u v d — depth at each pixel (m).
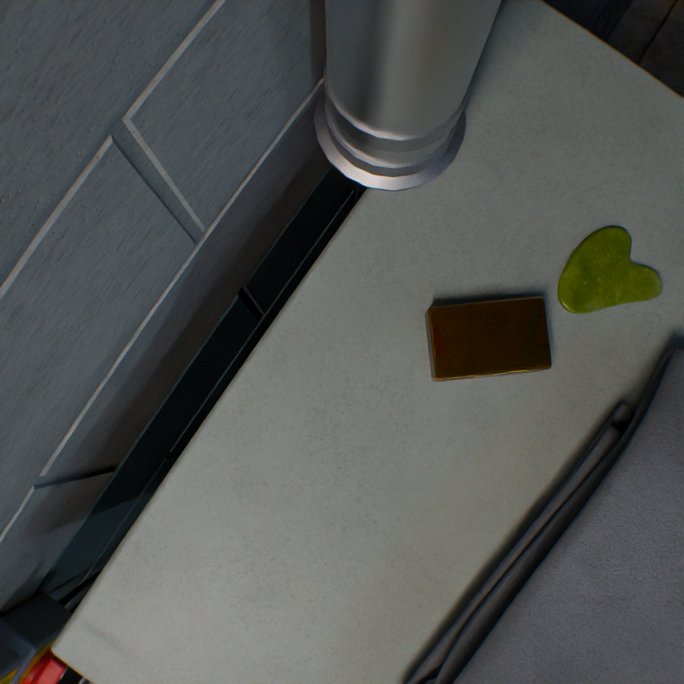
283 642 0.548
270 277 0.876
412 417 0.564
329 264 0.576
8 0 0.211
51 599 0.759
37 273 0.347
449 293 0.573
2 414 0.406
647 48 1.000
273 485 0.560
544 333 0.545
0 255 0.304
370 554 0.555
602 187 0.581
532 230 0.577
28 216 0.307
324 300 0.573
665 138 0.585
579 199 0.580
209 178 0.484
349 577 0.553
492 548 0.554
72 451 0.574
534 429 0.563
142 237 0.443
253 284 0.815
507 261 0.575
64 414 0.506
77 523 0.737
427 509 0.558
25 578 0.672
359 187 1.042
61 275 0.373
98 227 0.378
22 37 0.229
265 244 0.746
